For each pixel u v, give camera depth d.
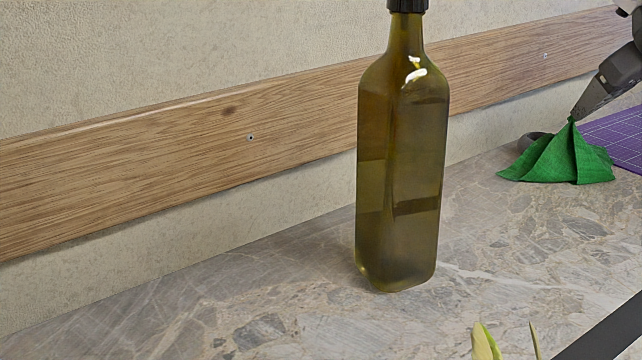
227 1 0.706
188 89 0.713
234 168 0.762
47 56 0.604
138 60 0.664
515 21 1.049
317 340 0.585
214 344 0.580
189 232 0.780
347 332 0.595
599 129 1.053
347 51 0.841
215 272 0.685
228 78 0.741
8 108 0.598
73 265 0.696
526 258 0.707
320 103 0.813
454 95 0.978
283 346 0.577
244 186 0.809
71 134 0.623
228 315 0.618
